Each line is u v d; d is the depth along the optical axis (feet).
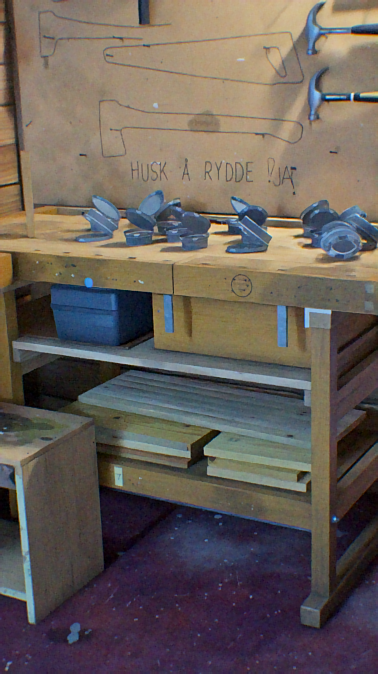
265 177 9.249
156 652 7.211
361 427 9.483
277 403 8.767
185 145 9.574
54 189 10.478
